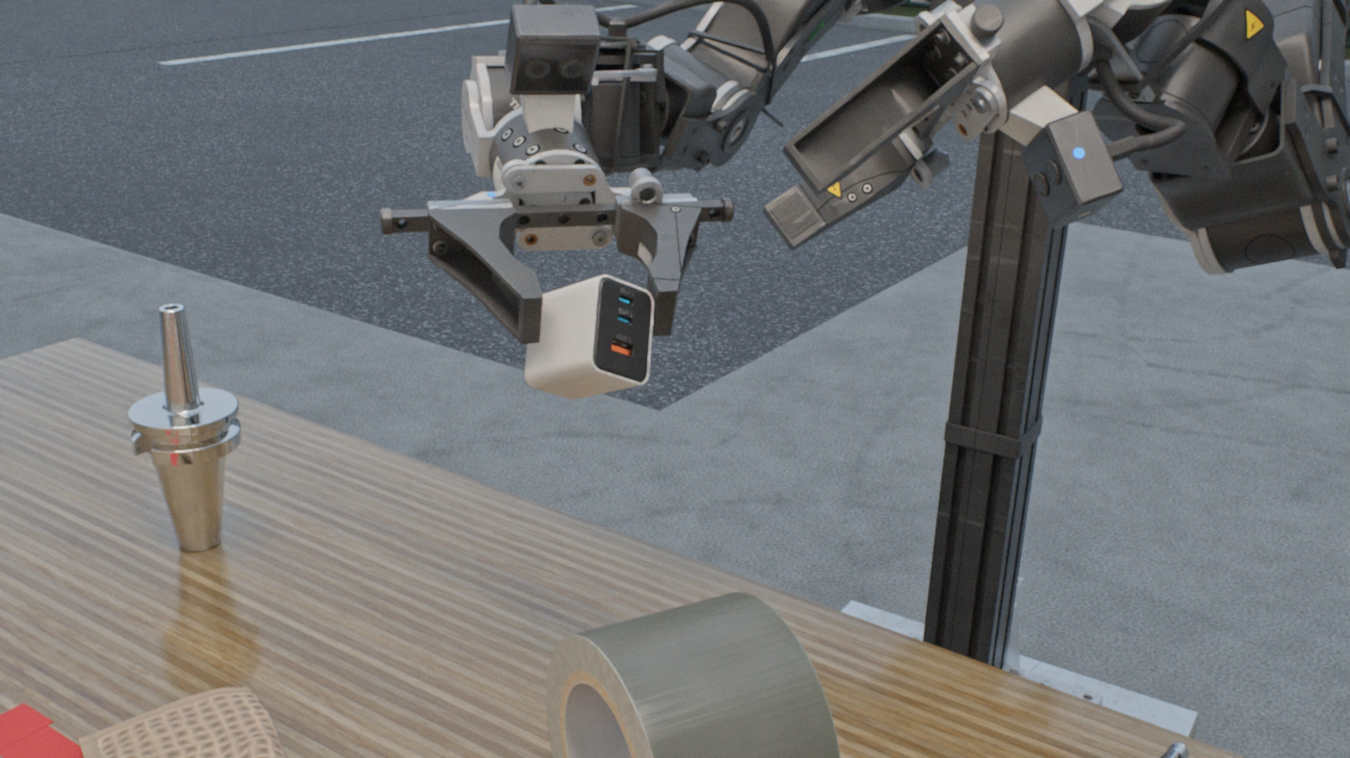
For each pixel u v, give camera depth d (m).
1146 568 2.471
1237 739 1.994
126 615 0.748
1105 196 0.598
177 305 0.774
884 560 2.471
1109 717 0.685
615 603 0.775
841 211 0.666
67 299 3.721
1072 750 0.659
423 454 2.843
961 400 1.066
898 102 0.563
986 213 1.015
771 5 0.945
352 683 0.694
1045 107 0.611
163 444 0.774
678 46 0.932
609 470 2.796
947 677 0.714
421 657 0.718
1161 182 0.718
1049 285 1.027
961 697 0.698
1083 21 0.605
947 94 0.551
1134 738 0.669
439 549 0.828
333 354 3.381
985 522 1.097
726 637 0.535
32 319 3.560
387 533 0.846
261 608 0.759
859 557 2.479
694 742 0.500
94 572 0.791
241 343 3.436
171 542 0.827
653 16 0.854
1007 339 1.030
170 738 0.627
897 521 2.617
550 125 0.680
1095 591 2.387
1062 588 2.394
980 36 0.539
